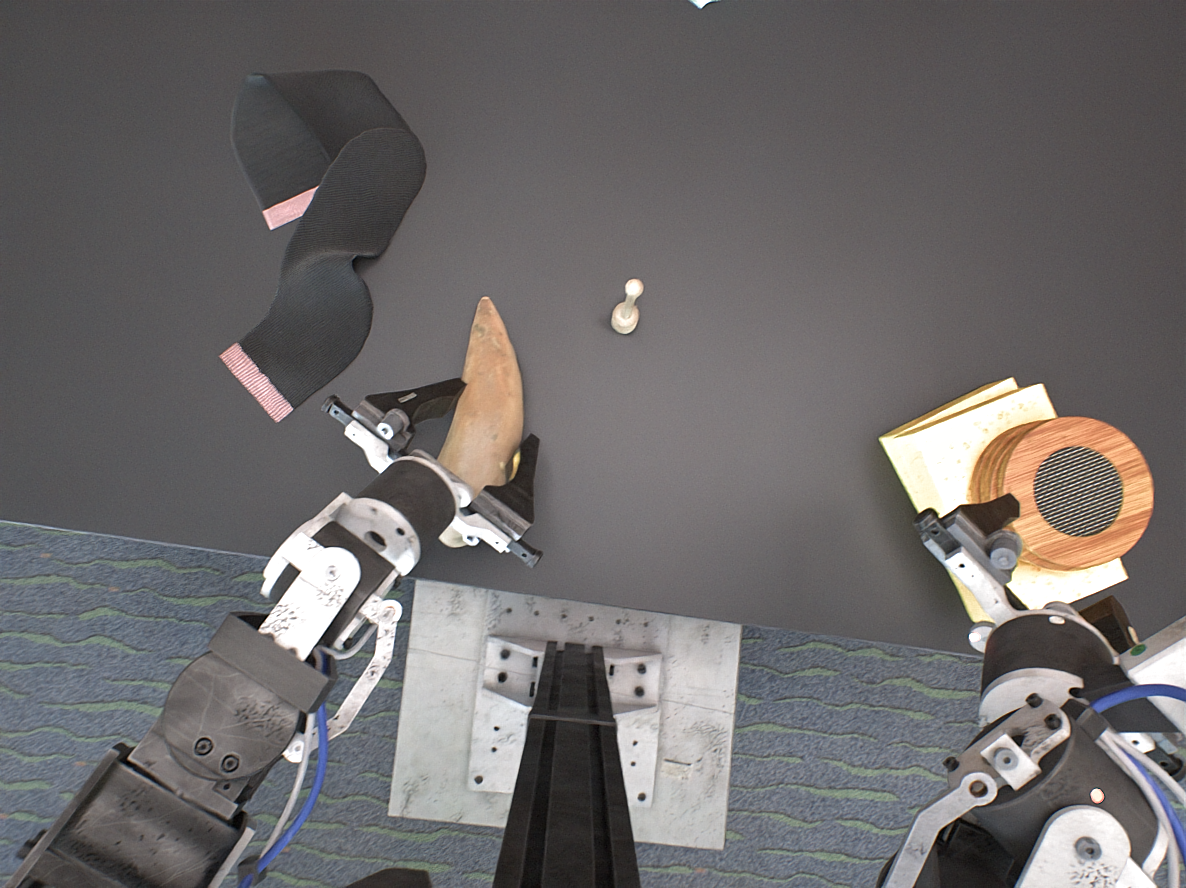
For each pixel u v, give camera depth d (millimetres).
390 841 1317
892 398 654
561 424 651
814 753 1330
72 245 663
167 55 677
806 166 670
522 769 452
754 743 1332
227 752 386
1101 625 461
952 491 568
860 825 1321
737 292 661
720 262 663
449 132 672
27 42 678
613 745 515
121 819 373
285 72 658
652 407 653
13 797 1321
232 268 662
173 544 643
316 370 651
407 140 663
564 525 644
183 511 645
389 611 436
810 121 674
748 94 676
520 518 547
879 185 669
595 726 587
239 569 1354
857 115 674
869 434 651
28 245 663
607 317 659
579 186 668
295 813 1320
